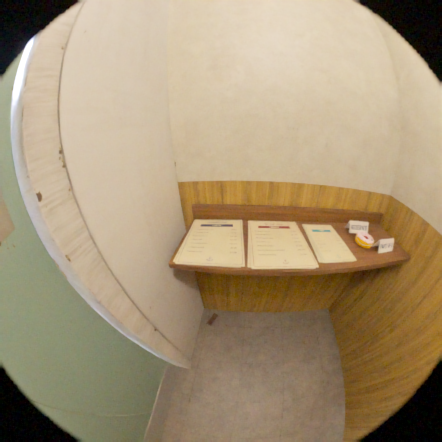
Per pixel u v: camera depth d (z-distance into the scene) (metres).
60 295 0.178
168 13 0.207
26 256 0.117
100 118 0.216
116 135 0.277
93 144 0.219
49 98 0.081
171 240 0.625
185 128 0.535
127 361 0.318
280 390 0.534
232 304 1.105
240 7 0.184
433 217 0.192
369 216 0.558
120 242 0.330
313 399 0.394
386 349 0.263
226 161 0.585
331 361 0.609
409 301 0.258
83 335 0.203
